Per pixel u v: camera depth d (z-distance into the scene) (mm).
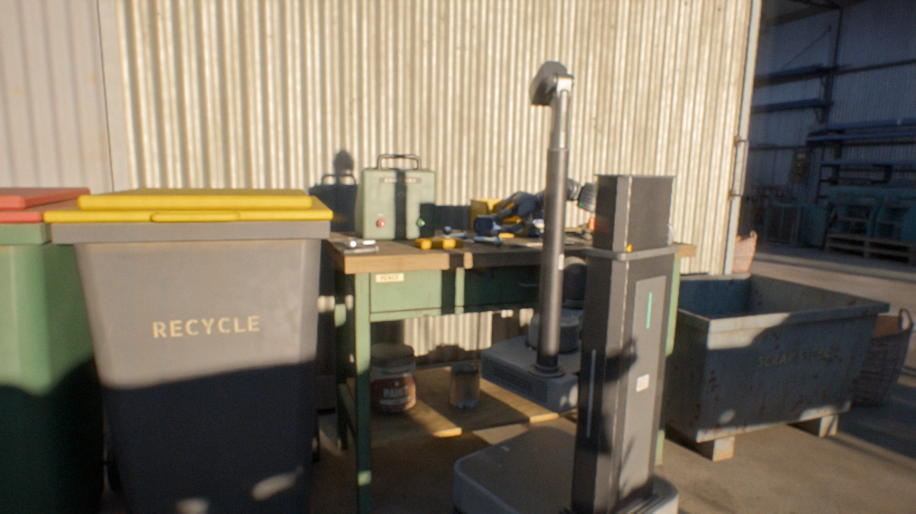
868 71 11260
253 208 1265
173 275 1210
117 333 1201
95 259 1153
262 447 1370
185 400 1282
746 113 2920
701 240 2967
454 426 1710
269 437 1370
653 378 1286
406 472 1936
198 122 2025
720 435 2048
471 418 1768
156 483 1306
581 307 1550
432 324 2492
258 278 1270
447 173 2390
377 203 1776
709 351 1911
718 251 3028
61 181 2022
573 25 2478
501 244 1705
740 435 2259
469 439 2185
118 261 1168
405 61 2251
